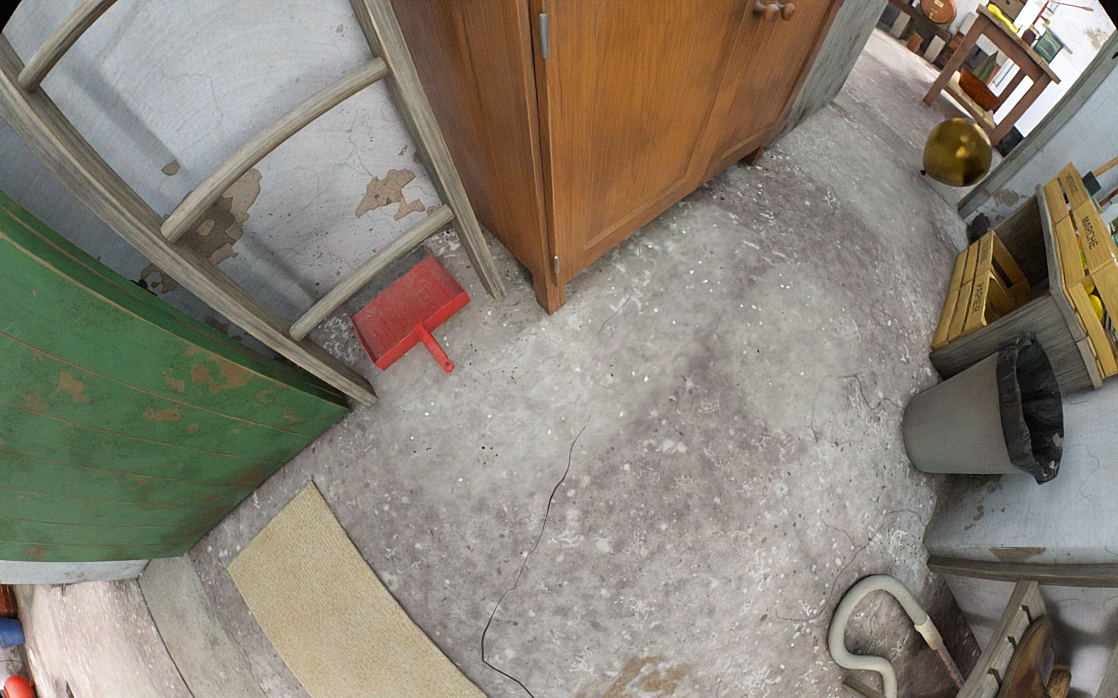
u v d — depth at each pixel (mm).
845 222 843
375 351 739
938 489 597
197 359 318
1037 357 347
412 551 616
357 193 609
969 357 576
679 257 799
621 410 694
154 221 227
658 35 279
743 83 455
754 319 748
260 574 577
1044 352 329
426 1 253
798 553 589
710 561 598
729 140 623
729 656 531
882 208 872
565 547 618
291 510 624
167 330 261
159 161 269
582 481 655
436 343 685
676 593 582
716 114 490
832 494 622
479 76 308
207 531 586
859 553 574
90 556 277
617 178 473
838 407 679
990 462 385
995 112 1069
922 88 1314
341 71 395
